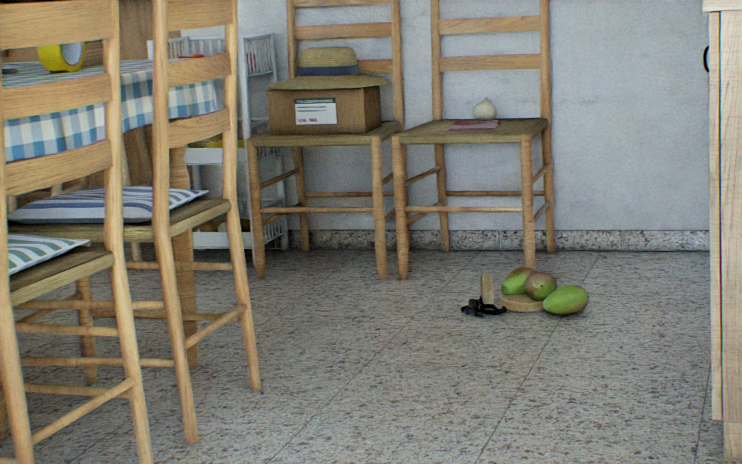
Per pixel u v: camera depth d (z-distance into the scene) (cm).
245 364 335.7
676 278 403.4
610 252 444.4
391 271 432.8
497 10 442.3
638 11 430.5
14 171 219.3
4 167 215.3
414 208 414.7
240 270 308.4
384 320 371.5
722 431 271.4
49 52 288.6
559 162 446.3
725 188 247.7
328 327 367.1
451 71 450.2
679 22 427.8
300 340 355.4
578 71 439.0
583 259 436.0
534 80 443.4
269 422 290.6
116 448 279.8
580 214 447.7
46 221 283.1
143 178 509.0
